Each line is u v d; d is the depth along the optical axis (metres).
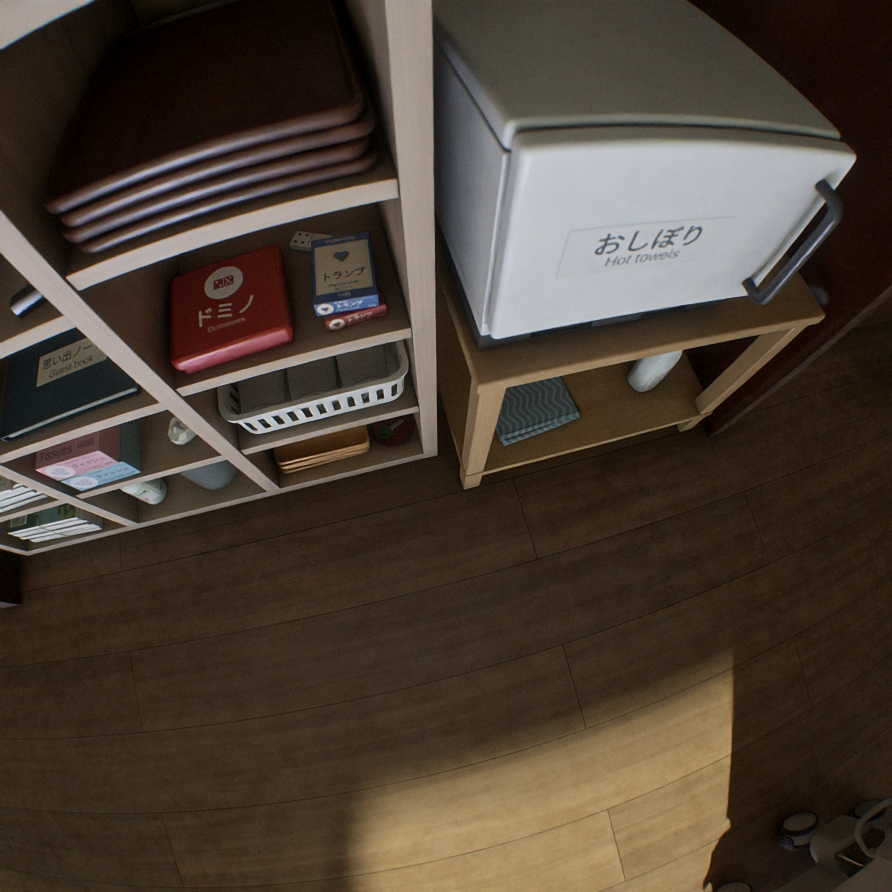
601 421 0.784
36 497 0.598
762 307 0.495
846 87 0.351
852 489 0.826
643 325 0.481
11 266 0.338
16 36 0.126
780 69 0.429
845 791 0.613
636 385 0.789
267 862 0.610
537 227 0.284
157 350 0.431
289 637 0.746
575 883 0.598
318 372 0.627
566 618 0.756
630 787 0.655
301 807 0.648
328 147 0.291
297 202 0.299
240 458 0.651
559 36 0.276
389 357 0.680
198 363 0.444
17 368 0.474
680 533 0.803
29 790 0.616
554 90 0.244
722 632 0.740
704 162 0.249
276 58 0.301
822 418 0.883
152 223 0.281
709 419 0.852
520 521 0.814
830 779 0.626
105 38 0.332
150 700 0.700
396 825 0.640
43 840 0.580
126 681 0.709
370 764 0.676
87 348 0.480
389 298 0.493
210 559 0.789
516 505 0.824
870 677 0.689
